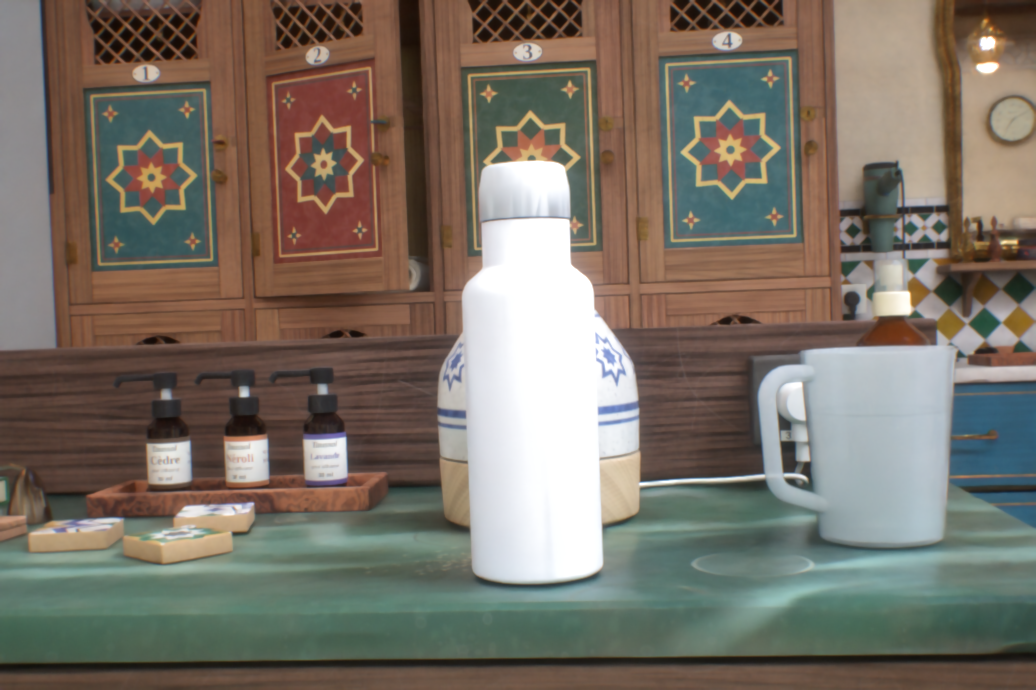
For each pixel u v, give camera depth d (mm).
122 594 655
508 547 636
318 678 621
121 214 2652
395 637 612
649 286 2547
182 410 1048
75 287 2660
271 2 2660
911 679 593
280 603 624
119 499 921
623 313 2553
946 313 2979
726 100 2526
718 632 597
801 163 2510
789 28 2503
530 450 632
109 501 922
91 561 752
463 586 645
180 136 2634
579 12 2797
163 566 728
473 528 657
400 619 612
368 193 2473
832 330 995
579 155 2557
